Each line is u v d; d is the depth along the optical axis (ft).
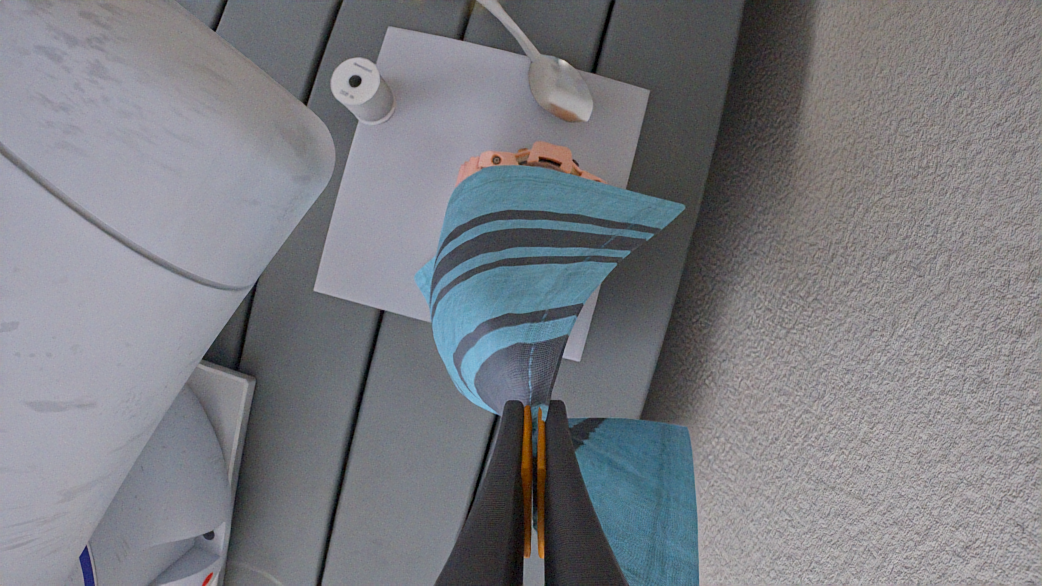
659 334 1.062
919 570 0.489
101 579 0.706
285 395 1.074
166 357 0.358
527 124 1.033
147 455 0.856
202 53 0.252
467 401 1.072
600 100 1.029
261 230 0.364
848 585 0.598
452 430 1.076
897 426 0.607
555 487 0.246
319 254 1.056
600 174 1.038
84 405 0.307
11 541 0.314
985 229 0.516
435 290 0.660
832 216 0.902
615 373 1.067
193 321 0.361
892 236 0.710
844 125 0.910
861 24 0.881
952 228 0.577
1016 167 0.476
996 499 0.418
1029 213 0.451
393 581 1.097
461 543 0.213
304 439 1.079
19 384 0.258
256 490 1.087
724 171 1.581
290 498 1.087
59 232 0.234
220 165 0.288
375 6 1.024
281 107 0.320
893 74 0.758
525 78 1.028
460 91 1.030
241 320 1.067
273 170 0.327
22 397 0.264
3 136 0.195
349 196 1.044
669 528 0.431
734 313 1.256
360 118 1.000
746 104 1.504
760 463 0.940
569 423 0.752
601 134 1.034
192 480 0.920
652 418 1.660
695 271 1.633
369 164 1.040
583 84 1.003
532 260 0.517
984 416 0.464
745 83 1.549
